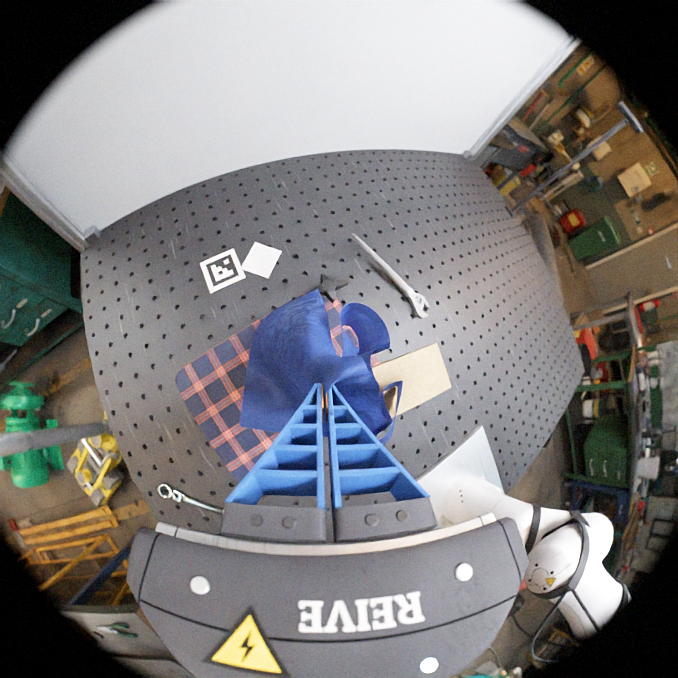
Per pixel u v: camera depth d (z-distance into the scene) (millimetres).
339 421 126
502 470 554
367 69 346
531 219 1480
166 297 436
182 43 137
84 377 858
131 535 740
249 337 465
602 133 1165
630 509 771
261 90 328
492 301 657
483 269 677
